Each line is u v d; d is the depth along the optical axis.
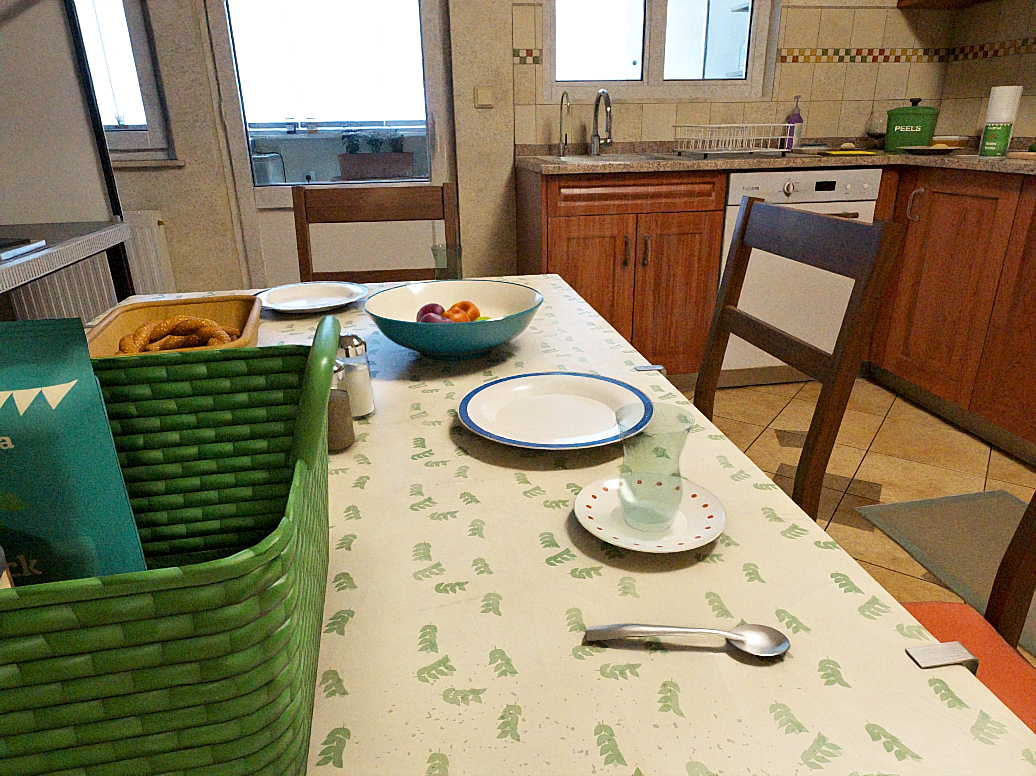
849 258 0.991
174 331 0.836
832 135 3.022
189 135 2.615
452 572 0.463
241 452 0.460
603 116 2.833
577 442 0.604
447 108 2.810
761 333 1.187
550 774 0.319
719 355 1.346
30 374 0.347
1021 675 0.747
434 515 0.531
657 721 0.346
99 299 2.644
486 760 0.326
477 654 0.391
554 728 0.343
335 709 0.356
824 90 2.946
